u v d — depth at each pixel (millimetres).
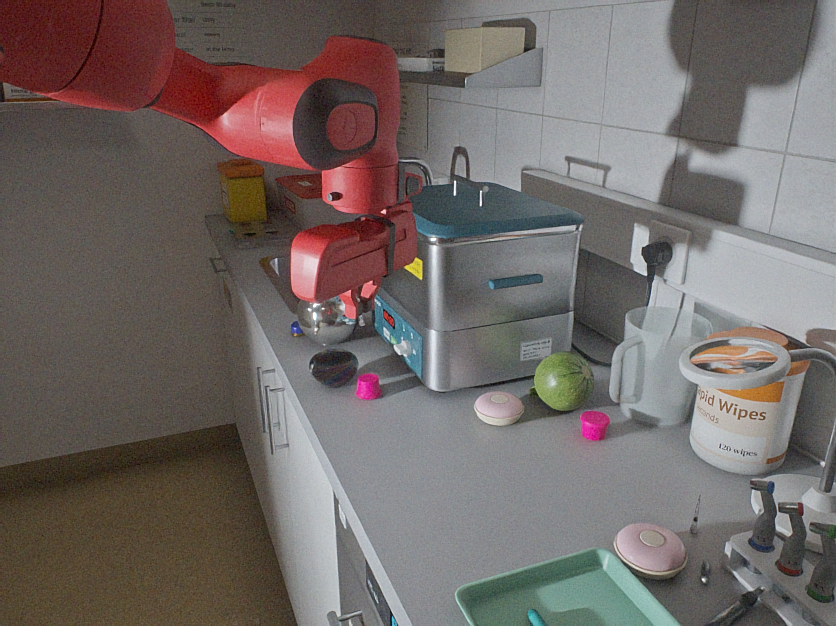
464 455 927
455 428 993
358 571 921
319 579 1259
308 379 1142
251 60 2161
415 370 1109
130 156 2131
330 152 660
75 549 2082
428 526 789
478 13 1609
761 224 943
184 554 2060
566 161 1352
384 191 761
